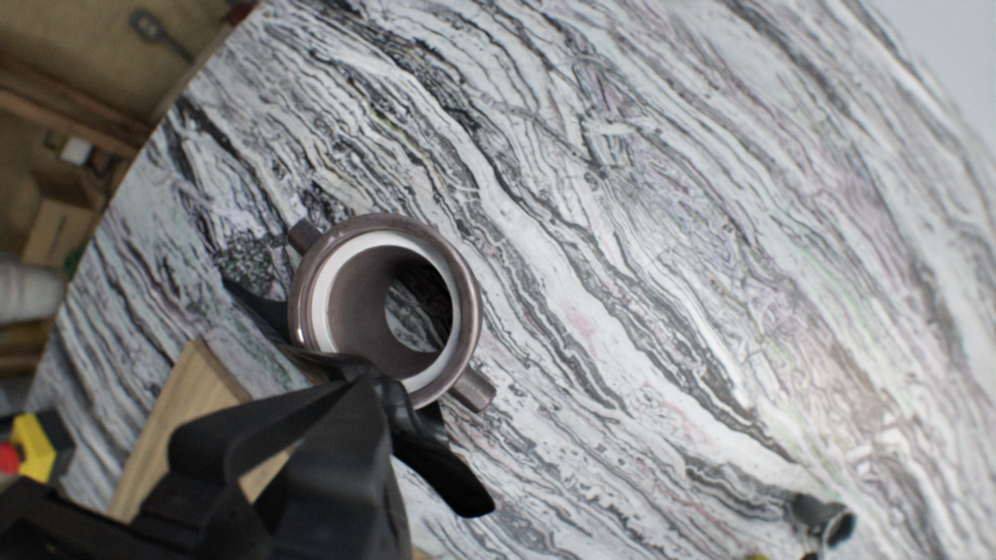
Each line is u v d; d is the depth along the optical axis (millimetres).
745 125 283
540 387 277
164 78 967
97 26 641
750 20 289
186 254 292
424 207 287
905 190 274
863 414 264
